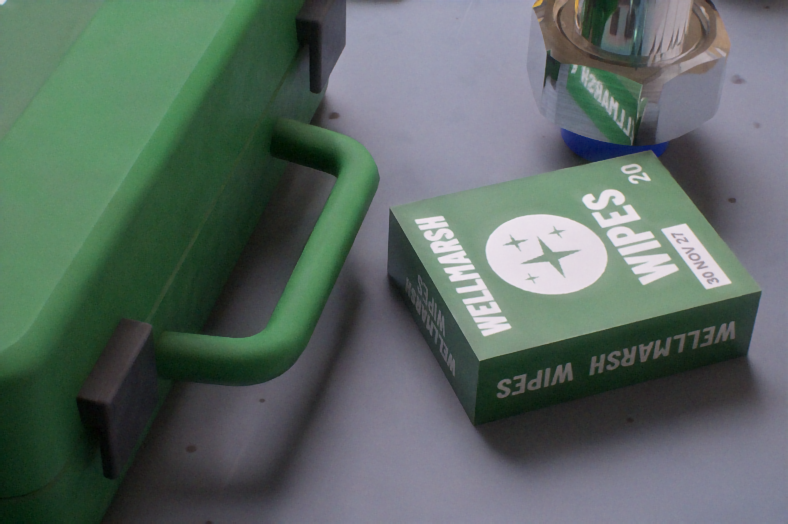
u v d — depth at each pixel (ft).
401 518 1.624
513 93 2.146
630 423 1.725
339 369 1.771
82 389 1.447
